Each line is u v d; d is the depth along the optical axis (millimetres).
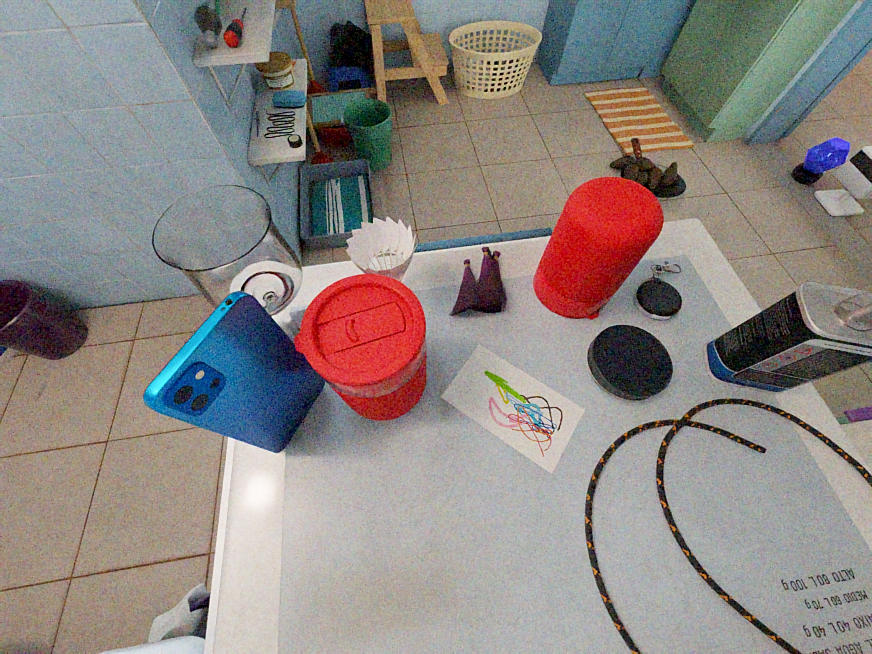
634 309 381
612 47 2020
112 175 978
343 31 1917
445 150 1922
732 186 1788
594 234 279
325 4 1926
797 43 1541
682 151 1915
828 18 1469
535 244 425
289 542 281
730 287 396
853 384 1301
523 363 352
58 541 1074
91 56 744
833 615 259
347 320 237
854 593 265
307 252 1593
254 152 1120
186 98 840
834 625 256
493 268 383
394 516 289
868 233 1641
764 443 316
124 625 980
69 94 797
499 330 369
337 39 1933
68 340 1323
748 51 1607
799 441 317
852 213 1681
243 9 952
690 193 1765
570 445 315
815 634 254
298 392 297
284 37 1831
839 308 259
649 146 1916
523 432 320
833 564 274
